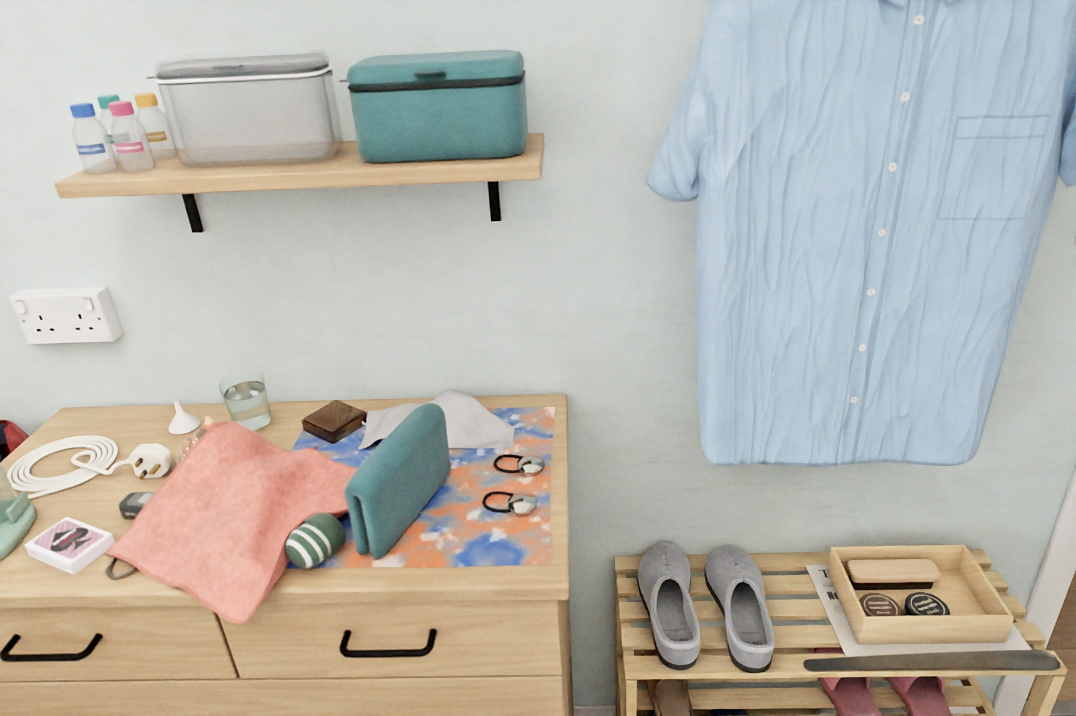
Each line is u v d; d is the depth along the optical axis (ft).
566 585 2.963
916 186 3.207
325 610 3.104
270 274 3.991
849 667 3.956
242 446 3.583
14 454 3.965
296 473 3.576
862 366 3.633
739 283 3.381
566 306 4.035
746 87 3.013
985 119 3.065
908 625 4.018
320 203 3.801
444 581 3.010
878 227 3.304
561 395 4.229
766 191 3.239
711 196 3.186
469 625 3.124
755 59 2.981
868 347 3.585
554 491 3.479
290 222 3.852
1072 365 4.126
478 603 3.064
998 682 5.324
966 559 4.408
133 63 3.506
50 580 3.122
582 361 4.191
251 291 4.040
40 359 4.273
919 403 3.699
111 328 4.068
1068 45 2.941
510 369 4.227
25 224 3.893
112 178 3.194
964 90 3.022
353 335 4.150
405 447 3.184
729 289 3.364
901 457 3.861
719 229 3.231
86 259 3.977
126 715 3.454
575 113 3.563
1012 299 3.413
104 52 3.487
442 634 3.153
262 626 3.158
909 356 3.594
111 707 3.430
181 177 3.158
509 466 3.661
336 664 3.257
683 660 3.962
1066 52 2.949
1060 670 3.908
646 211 3.778
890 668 3.933
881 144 3.128
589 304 4.026
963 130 3.094
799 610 4.334
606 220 3.805
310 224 3.855
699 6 3.333
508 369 4.227
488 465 3.676
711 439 3.722
